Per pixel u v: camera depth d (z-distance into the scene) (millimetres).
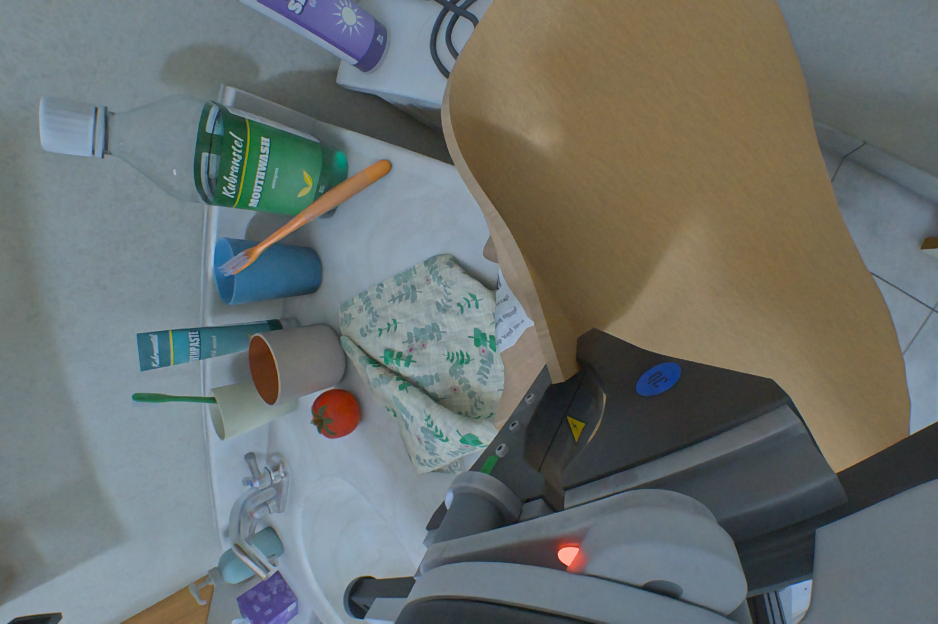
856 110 429
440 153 535
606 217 142
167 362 278
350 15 234
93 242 228
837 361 105
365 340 285
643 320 140
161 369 337
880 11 259
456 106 116
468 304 221
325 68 319
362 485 353
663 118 119
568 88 128
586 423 104
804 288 110
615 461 51
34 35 137
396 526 326
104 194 220
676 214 127
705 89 109
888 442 94
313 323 367
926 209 478
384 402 281
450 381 249
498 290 168
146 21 180
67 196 196
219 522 519
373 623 68
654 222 132
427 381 247
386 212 273
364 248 296
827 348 107
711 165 116
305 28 223
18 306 191
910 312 522
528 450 80
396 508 321
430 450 239
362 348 292
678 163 122
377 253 286
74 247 216
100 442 301
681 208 125
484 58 120
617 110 126
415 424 240
